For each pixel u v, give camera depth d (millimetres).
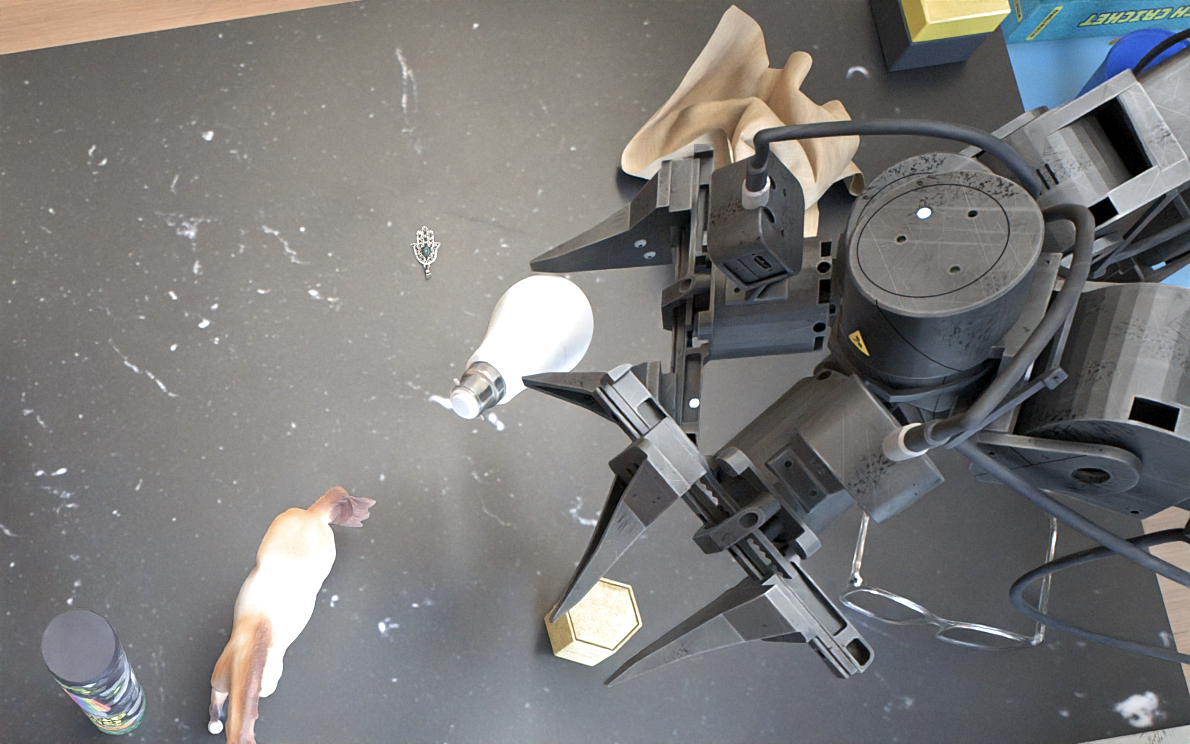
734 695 838
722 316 573
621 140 896
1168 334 414
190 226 886
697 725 835
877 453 391
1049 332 349
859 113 900
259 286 880
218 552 852
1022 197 395
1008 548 853
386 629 844
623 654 842
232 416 866
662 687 839
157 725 834
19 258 883
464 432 864
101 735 833
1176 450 415
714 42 825
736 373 871
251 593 728
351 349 873
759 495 478
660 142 891
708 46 825
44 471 860
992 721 836
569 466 861
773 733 834
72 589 848
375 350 873
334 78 903
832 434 395
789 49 907
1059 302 355
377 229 886
